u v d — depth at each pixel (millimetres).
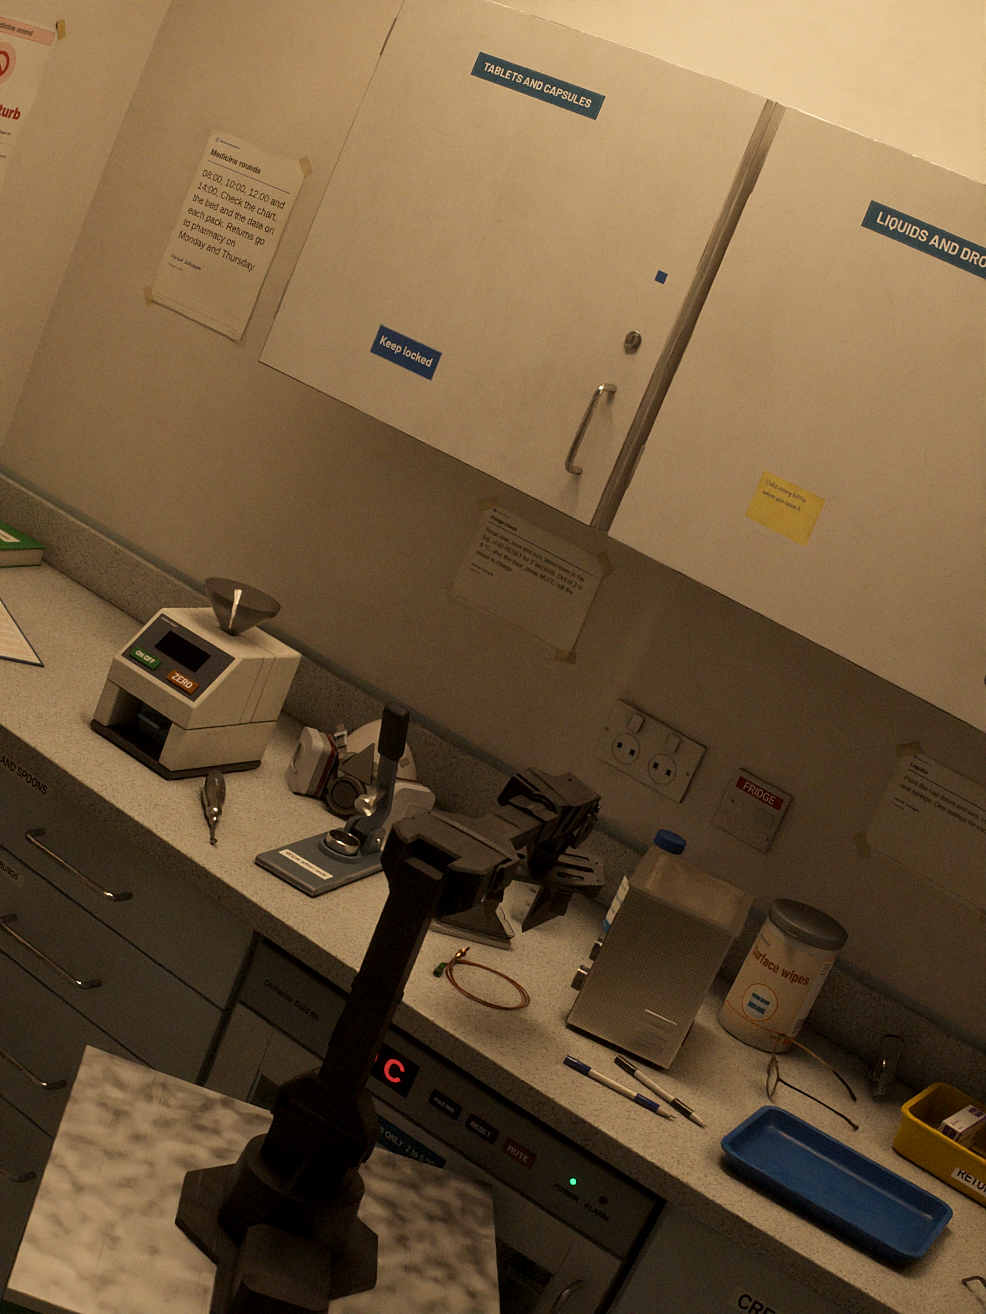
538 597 2643
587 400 2297
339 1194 1731
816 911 2350
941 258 2067
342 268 2468
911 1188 2016
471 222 2369
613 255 2273
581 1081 2029
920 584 2097
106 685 2429
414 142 2407
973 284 2050
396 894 1655
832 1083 2284
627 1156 1923
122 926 2285
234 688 2412
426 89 2396
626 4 2543
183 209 2935
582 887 2053
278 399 2853
